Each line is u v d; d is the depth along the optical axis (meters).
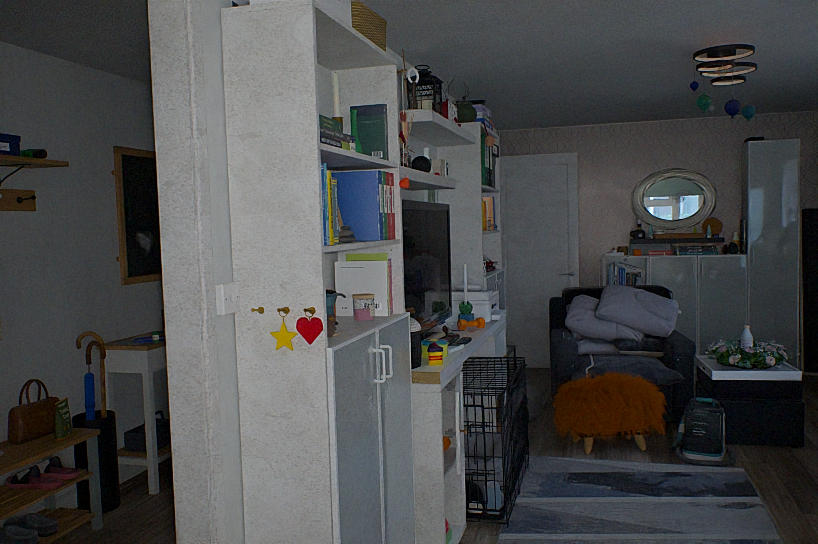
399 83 3.699
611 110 5.758
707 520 3.206
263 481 2.069
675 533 3.083
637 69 4.204
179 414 1.925
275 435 2.047
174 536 3.228
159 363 3.801
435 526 2.789
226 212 2.024
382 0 2.780
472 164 4.398
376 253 2.675
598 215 6.622
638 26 3.263
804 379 5.933
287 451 2.040
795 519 3.219
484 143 4.393
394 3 2.822
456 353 3.116
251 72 1.983
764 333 6.031
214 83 1.969
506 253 6.679
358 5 2.365
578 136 6.618
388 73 2.679
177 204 1.879
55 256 3.505
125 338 3.978
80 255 3.670
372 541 2.304
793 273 5.937
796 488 3.582
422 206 3.341
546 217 6.547
